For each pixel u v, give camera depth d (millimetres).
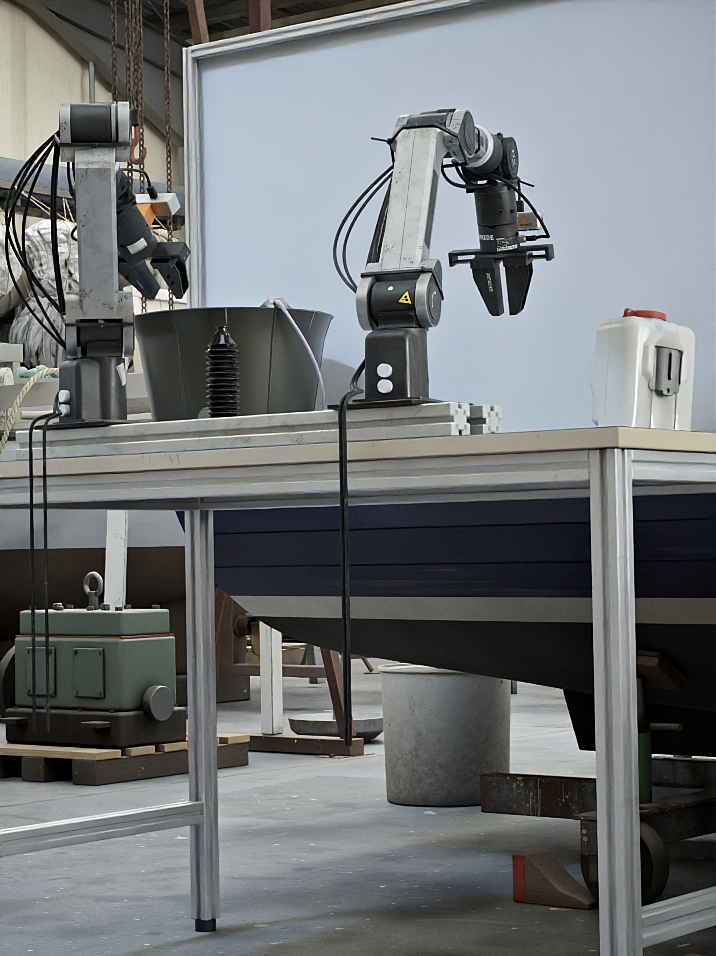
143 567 8990
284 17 16199
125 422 2925
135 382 8607
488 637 4079
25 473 2974
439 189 3438
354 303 3537
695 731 4477
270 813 5312
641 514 3557
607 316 3251
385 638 4360
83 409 2931
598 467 2442
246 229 3677
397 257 2689
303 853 4592
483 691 5391
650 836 3757
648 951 3406
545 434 2472
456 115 2806
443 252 3432
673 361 2950
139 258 3204
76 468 2916
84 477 2921
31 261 13474
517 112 3352
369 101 3524
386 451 2607
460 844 4687
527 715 8297
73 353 2965
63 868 4430
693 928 2533
